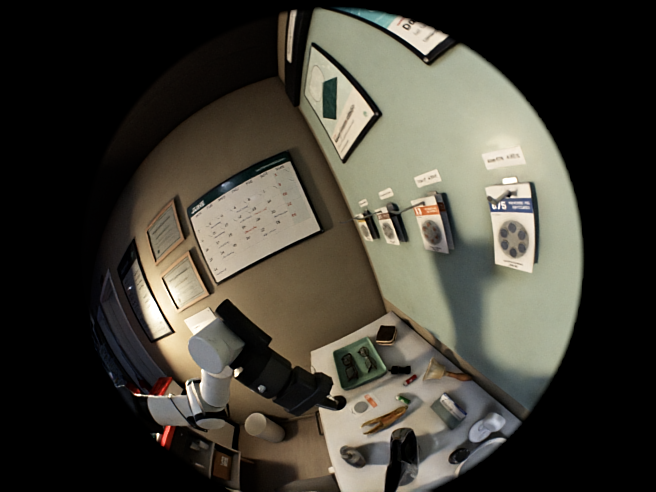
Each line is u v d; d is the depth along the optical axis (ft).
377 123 0.749
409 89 0.377
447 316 0.968
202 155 1.640
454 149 0.427
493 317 0.512
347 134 1.088
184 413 0.352
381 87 0.491
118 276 1.262
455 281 0.793
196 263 1.946
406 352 1.550
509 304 0.395
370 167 1.138
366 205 1.566
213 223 1.891
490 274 0.506
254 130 1.775
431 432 0.516
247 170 1.871
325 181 2.174
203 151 1.626
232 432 2.094
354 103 0.744
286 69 0.921
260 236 2.085
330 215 2.276
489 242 0.469
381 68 0.365
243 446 1.746
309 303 2.434
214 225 1.900
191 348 0.441
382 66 0.348
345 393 1.342
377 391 1.224
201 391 0.545
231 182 1.848
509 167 0.224
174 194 1.629
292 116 1.849
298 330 2.477
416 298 1.380
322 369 1.824
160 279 1.769
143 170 1.191
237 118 1.634
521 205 0.208
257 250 2.107
